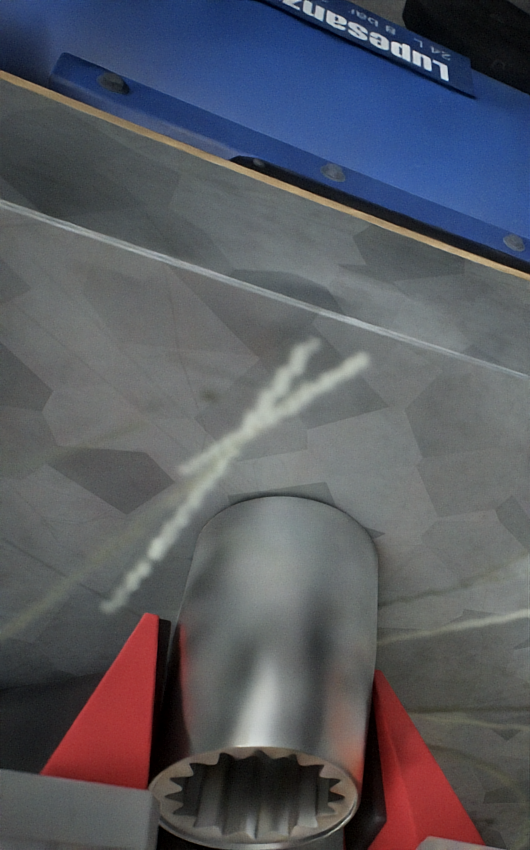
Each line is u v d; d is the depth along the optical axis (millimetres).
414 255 155
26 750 166
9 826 100
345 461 153
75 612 173
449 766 221
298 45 663
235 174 149
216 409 144
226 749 125
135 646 139
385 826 141
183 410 144
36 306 130
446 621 184
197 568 151
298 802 144
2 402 141
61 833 102
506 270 168
